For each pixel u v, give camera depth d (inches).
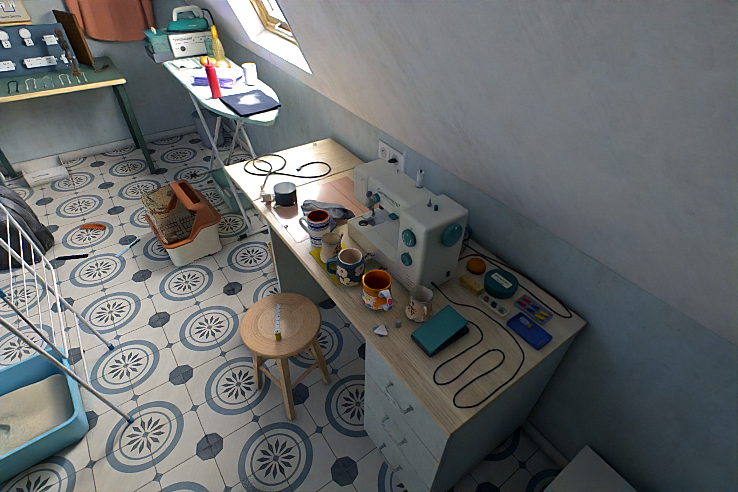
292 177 71.87
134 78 130.47
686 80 24.05
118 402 69.21
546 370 51.71
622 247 39.74
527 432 66.95
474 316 48.46
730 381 38.13
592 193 37.72
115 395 70.17
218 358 76.52
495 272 52.52
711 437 41.71
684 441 44.42
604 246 41.98
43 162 123.88
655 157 29.51
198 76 87.63
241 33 99.76
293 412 67.07
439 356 43.96
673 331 40.83
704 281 34.20
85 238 102.11
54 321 81.94
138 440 64.48
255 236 104.86
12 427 63.90
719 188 27.19
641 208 34.12
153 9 123.54
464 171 55.52
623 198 34.98
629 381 47.36
